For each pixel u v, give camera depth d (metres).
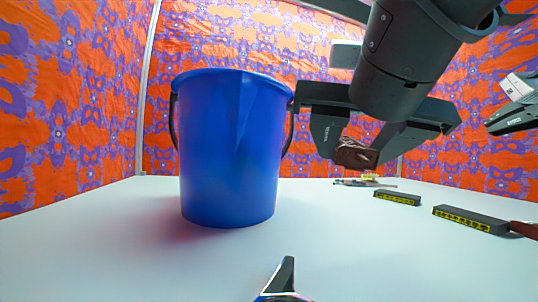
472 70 0.570
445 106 0.118
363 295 0.142
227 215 0.278
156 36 0.650
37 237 0.168
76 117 0.332
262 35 0.761
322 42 0.838
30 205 0.228
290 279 0.137
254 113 0.276
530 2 0.454
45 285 0.113
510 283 0.135
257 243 0.241
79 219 0.235
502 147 0.482
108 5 0.363
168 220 0.289
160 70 0.664
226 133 0.265
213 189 0.272
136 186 0.487
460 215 0.280
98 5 0.330
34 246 0.153
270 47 0.773
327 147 0.189
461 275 0.144
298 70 0.812
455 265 0.162
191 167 0.279
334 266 0.191
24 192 0.220
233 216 0.280
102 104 0.424
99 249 0.175
